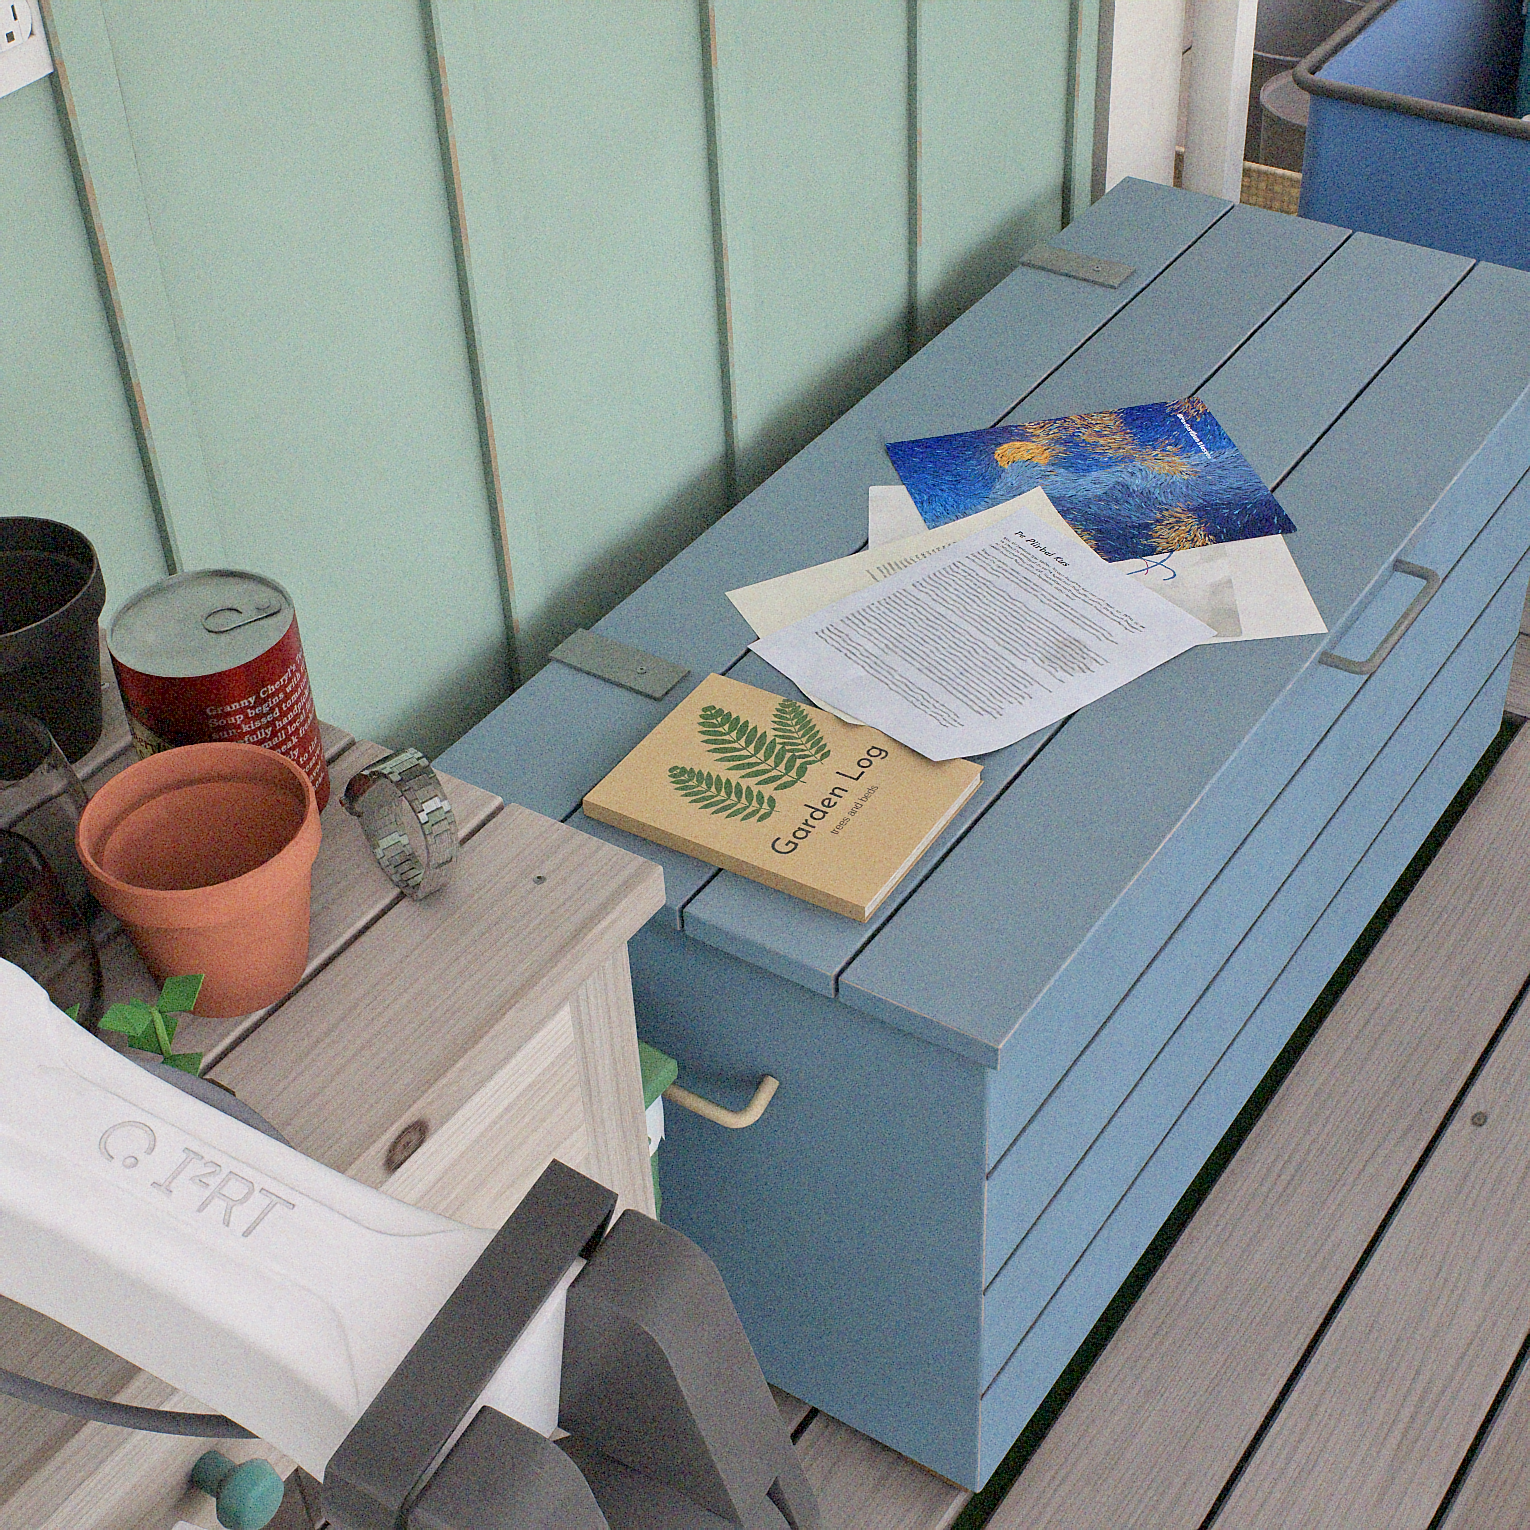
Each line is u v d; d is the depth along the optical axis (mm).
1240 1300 1992
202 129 1441
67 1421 913
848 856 1598
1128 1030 1741
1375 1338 1956
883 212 2171
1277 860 1929
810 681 1769
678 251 1913
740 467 2083
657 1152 1676
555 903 1128
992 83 2265
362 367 1637
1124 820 1636
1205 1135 2024
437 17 1567
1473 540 2122
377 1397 506
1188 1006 1852
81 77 1336
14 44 1296
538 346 1798
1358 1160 2104
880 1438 1847
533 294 1772
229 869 1114
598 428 1901
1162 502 1932
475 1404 515
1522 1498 1836
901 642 1800
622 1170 1259
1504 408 2024
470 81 1614
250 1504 970
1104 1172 1809
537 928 1115
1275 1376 1933
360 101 1549
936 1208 1635
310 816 1044
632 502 1979
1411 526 1895
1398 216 2601
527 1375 536
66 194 1370
